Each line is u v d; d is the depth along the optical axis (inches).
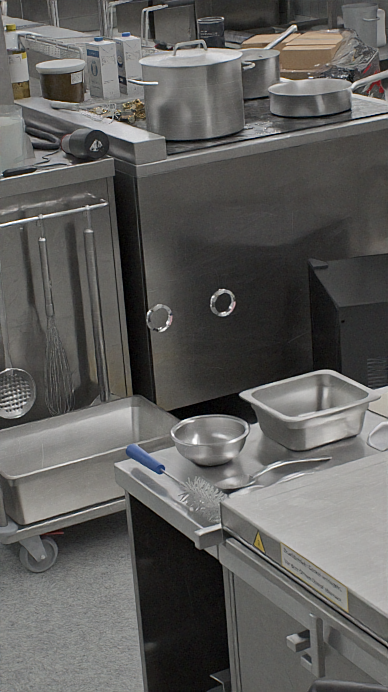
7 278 171.60
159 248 176.63
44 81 206.28
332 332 171.53
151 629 99.53
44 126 192.84
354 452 94.51
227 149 177.54
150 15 446.91
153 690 100.87
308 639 77.96
